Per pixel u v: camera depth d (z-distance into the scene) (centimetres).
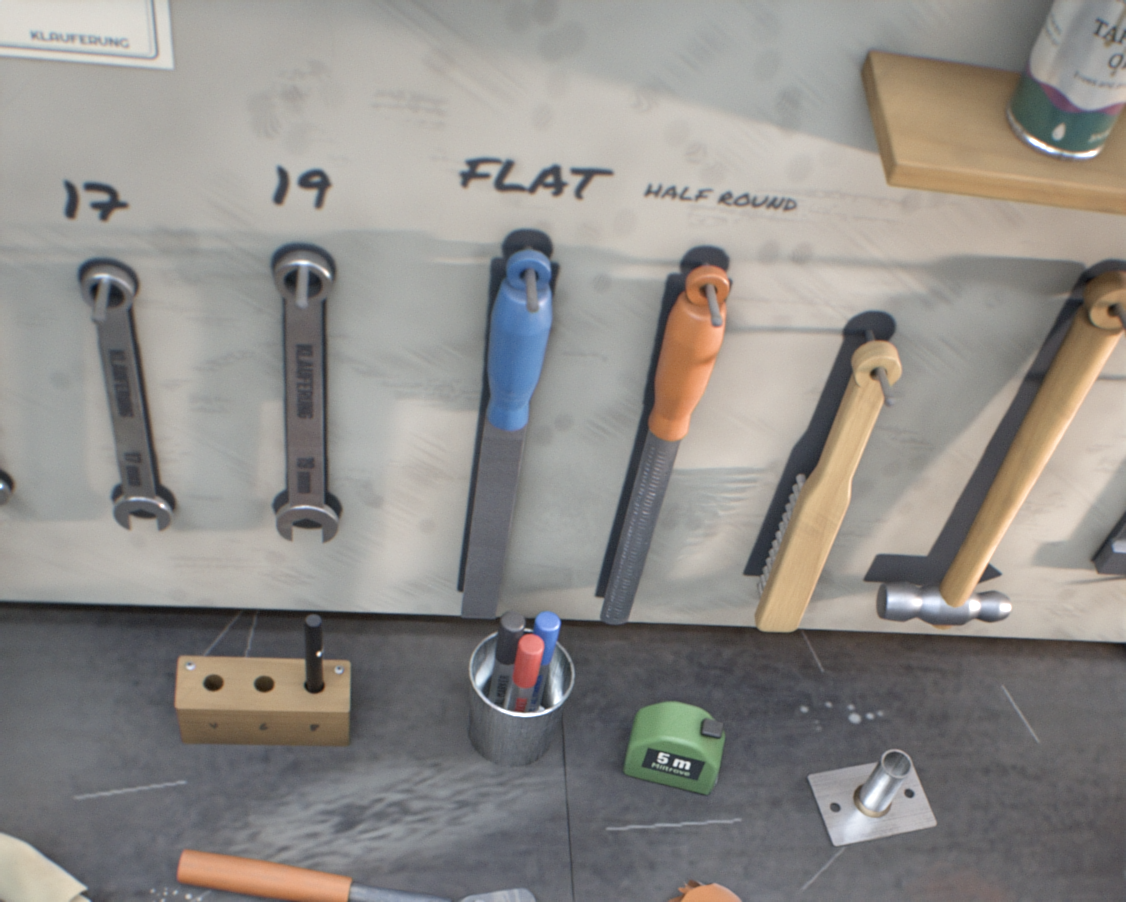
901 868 116.3
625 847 111.9
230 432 92.0
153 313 82.7
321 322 83.7
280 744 109.5
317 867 105.8
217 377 87.7
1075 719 127.0
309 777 108.9
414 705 113.6
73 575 102.9
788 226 82.1
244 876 101.8
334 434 93.2
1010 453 98.1
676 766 112.2
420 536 103.3
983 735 124.0
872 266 85.4
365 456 95.4
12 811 102.7
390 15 68.1
